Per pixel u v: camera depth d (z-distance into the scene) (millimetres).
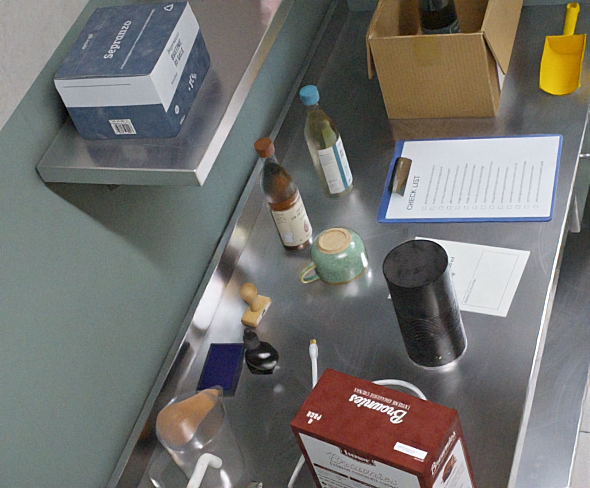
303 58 2460
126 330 1843
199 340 2007
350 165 2241
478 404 1775
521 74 2295
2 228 1533
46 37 1601
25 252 1583
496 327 1869
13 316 1566
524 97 2244
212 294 2044
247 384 1925
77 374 1719
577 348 2615
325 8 2562
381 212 2122
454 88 2201
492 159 2140
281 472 1784
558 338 2649
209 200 2088
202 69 1609
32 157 1586
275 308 2029
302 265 2085
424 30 2205
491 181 2100
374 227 2104
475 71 2157
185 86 1559
